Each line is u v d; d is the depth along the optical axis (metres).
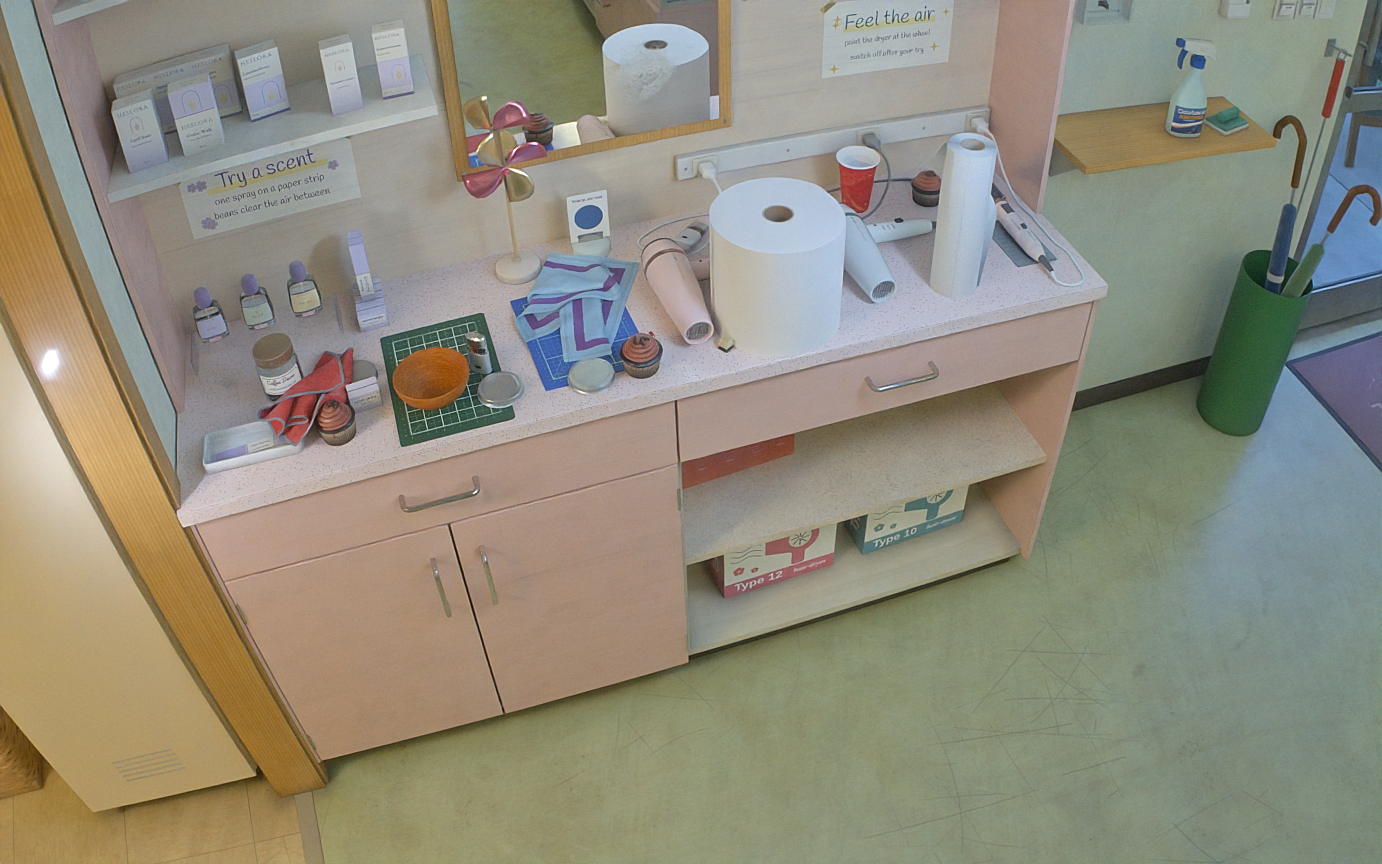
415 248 1.942
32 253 1.217
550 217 1.998
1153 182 2.463
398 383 1.713
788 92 1.979
